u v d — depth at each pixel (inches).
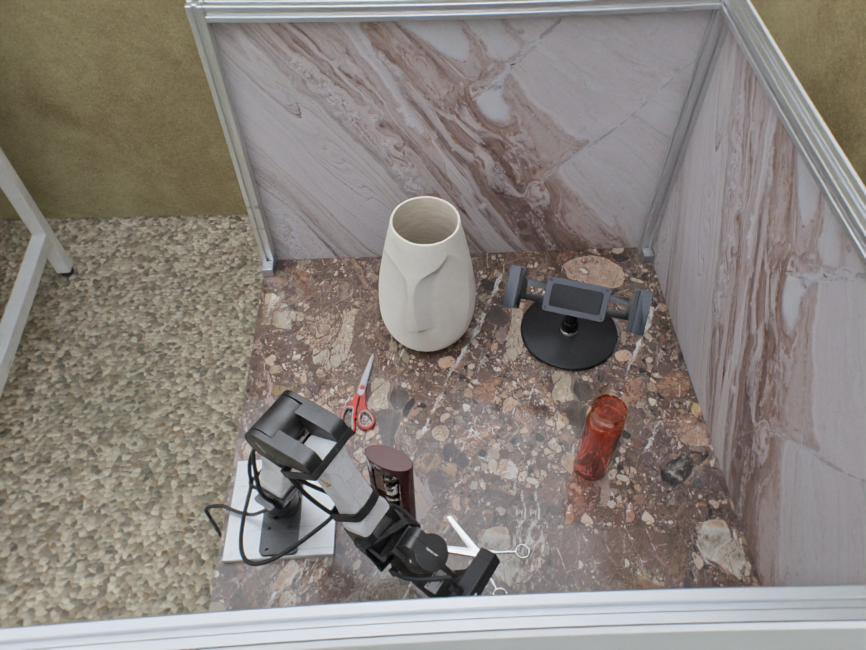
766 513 50.25
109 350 100.38
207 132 105.40
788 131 43.22
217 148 107.66
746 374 52.15
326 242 70.18
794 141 42.58
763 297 49.19
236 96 57.13
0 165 92.90
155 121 103.64
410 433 59.17
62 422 93.16
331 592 51.13
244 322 103.57
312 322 66.65
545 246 72.13
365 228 68.93
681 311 64.27
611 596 25.03
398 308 60.34
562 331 65.07
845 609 24.90
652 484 56.41
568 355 63.69
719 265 55.98
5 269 109.91
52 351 100.27
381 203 66.52
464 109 58.97
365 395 61.10
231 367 98.54
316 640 24.14
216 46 53.45
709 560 52.72
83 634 24.36
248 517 54.03
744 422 52.82
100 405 94.74
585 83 57.71
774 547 49.42
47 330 102.59
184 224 116.39
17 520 85.00
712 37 54.06
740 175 52.05
